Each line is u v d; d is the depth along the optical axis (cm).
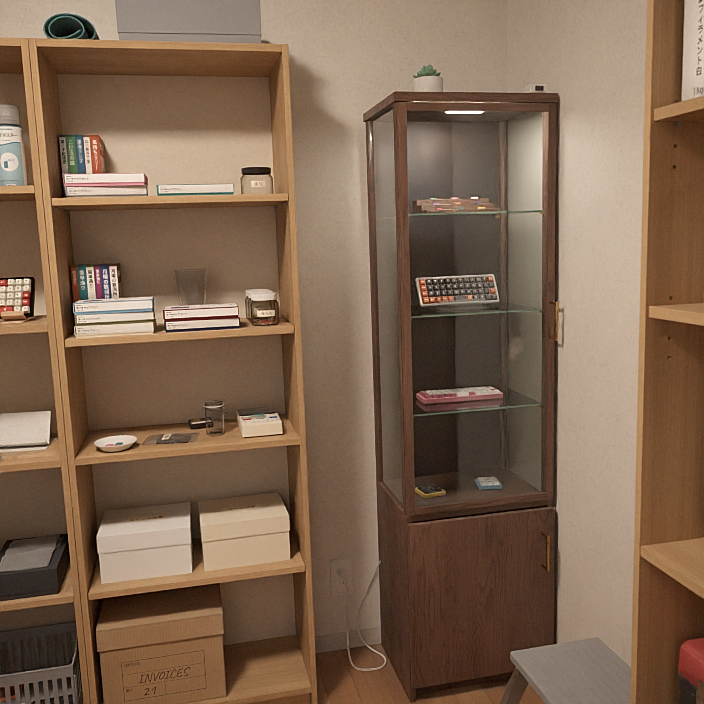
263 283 218.2
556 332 201.2
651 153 113.5
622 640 184.8
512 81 224.0
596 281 185.6
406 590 208.3
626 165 170.0
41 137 172.8
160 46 176.1
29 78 170.6
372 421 232.6
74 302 195.9
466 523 206.1
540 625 216.1
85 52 177.0
